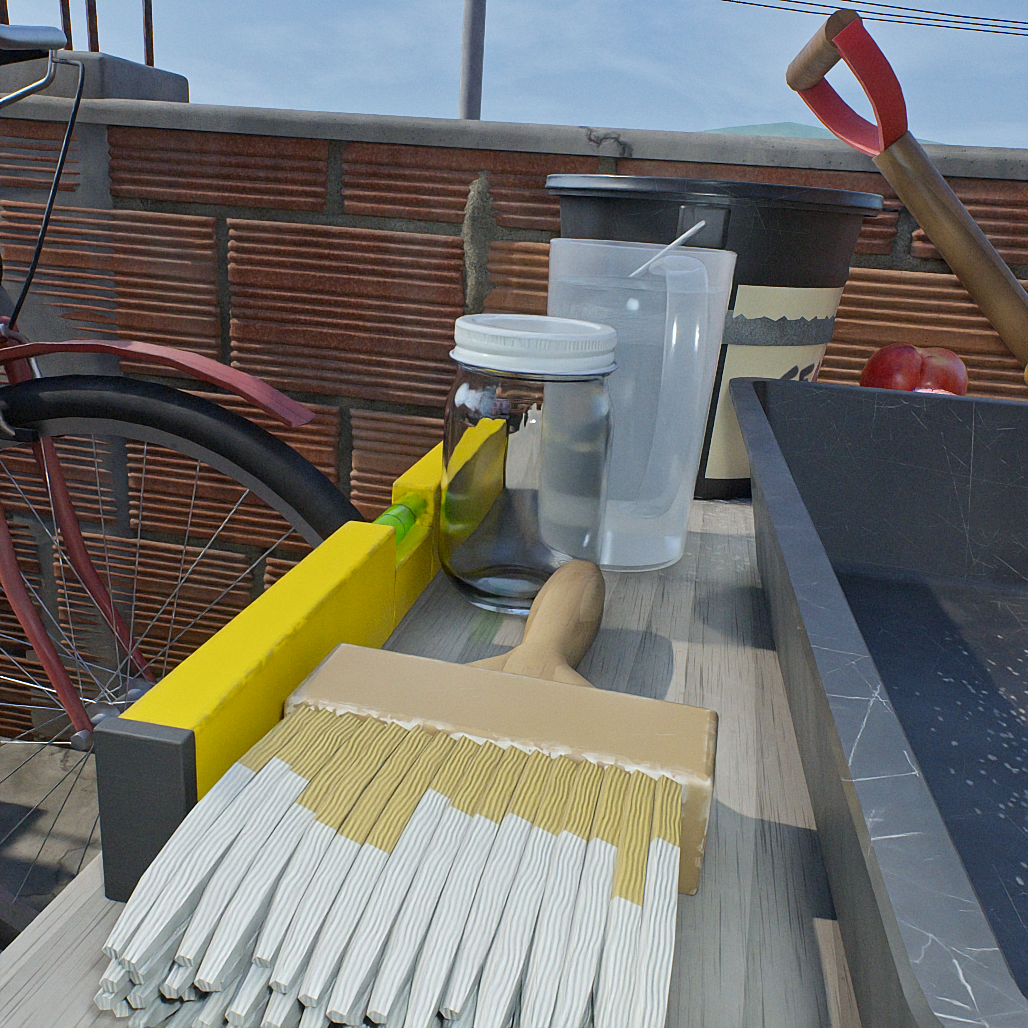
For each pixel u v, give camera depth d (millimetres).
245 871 210
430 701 276
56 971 223
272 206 1133
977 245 788
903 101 750
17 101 1155
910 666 398
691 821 252
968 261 793
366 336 1155
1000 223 977
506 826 223
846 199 565
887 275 1013
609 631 424
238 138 1118
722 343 590
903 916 113
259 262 1157
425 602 441
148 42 1260
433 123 1065
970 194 975
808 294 595
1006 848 283
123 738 229
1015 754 335
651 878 211
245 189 1135
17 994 216
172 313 1202
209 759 244
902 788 139
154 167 1149
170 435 849
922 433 490
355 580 345
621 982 188
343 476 1224
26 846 1233
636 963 192
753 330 589
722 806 303
